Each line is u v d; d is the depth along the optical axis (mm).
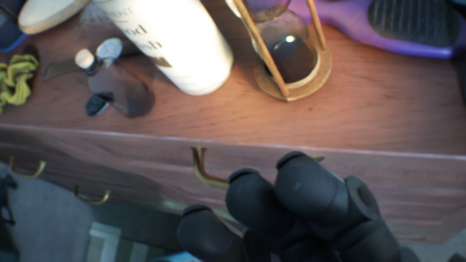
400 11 320
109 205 1439
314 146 331
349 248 135
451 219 568
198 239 147
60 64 498
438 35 298
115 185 939
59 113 467
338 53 354
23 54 553
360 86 334
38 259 1480
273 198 147
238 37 403
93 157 638
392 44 319
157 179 700
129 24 290
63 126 455
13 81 505
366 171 415
